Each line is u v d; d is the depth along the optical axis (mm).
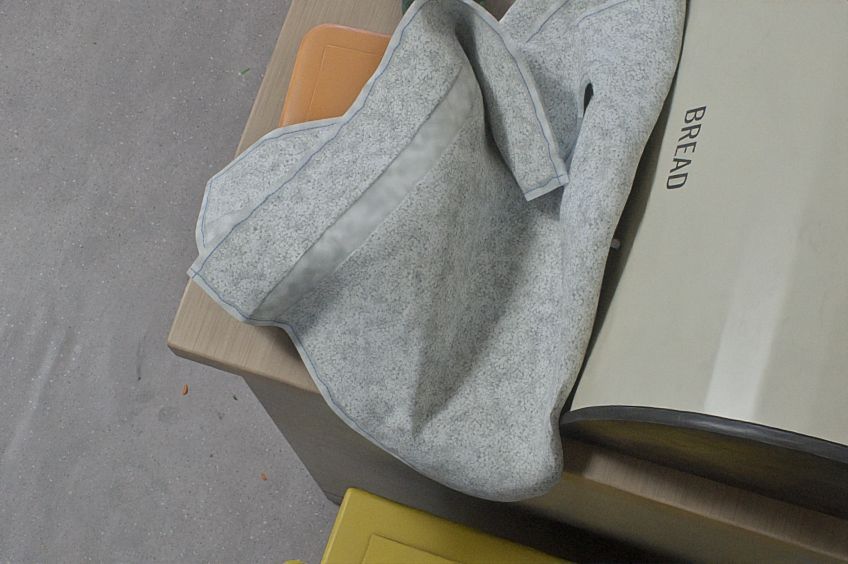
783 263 933
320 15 1157
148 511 1964
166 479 1974
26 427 1993
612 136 1022
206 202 1071
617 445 1043
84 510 1965
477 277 1088
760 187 959
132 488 1971
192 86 2109
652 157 1058
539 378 1077
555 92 1119
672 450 1002
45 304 2034
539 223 1106
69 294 2037
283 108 1065
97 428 1991
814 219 935
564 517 1387
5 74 2116
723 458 976
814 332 913
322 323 1059
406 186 1025
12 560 1950
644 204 1039
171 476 1974
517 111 1073
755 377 915
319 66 1069
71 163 2083
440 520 1385
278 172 1043
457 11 1076
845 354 905
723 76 1015
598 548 1533
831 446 887
